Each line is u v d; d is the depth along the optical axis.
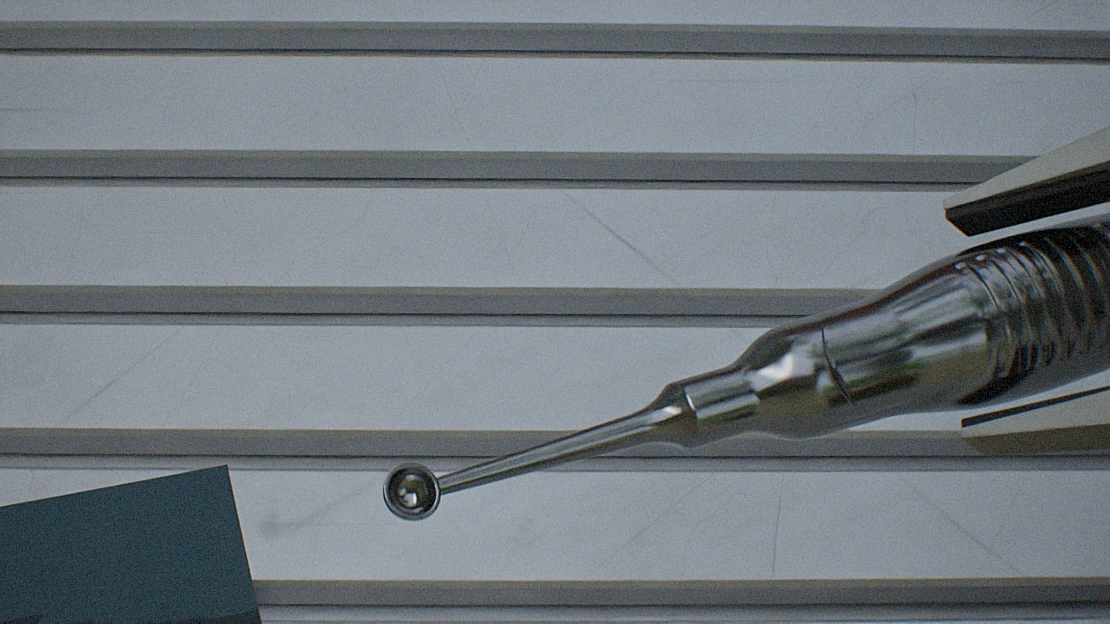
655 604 0.717
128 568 0.705
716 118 0.772
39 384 0.731
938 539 0.715
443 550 0.712
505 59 0.780
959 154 0.769
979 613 0.719
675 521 0.716
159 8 0.785
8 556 0.705
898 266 0.752
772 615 0.718
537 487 0.720
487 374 0.735
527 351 0.738
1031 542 0.715
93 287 0.745
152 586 0.703
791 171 0.772
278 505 0.716
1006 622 0.705
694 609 0.718
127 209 0.755
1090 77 0.781
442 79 0.776
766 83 0.778
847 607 0.719
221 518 0.712
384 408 0.730
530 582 0.708
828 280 0.750
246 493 0.718
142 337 0.738
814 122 0.772
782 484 0.722
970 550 0.714
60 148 0.764
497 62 0.779
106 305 0.750
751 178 0.775
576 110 0.772
